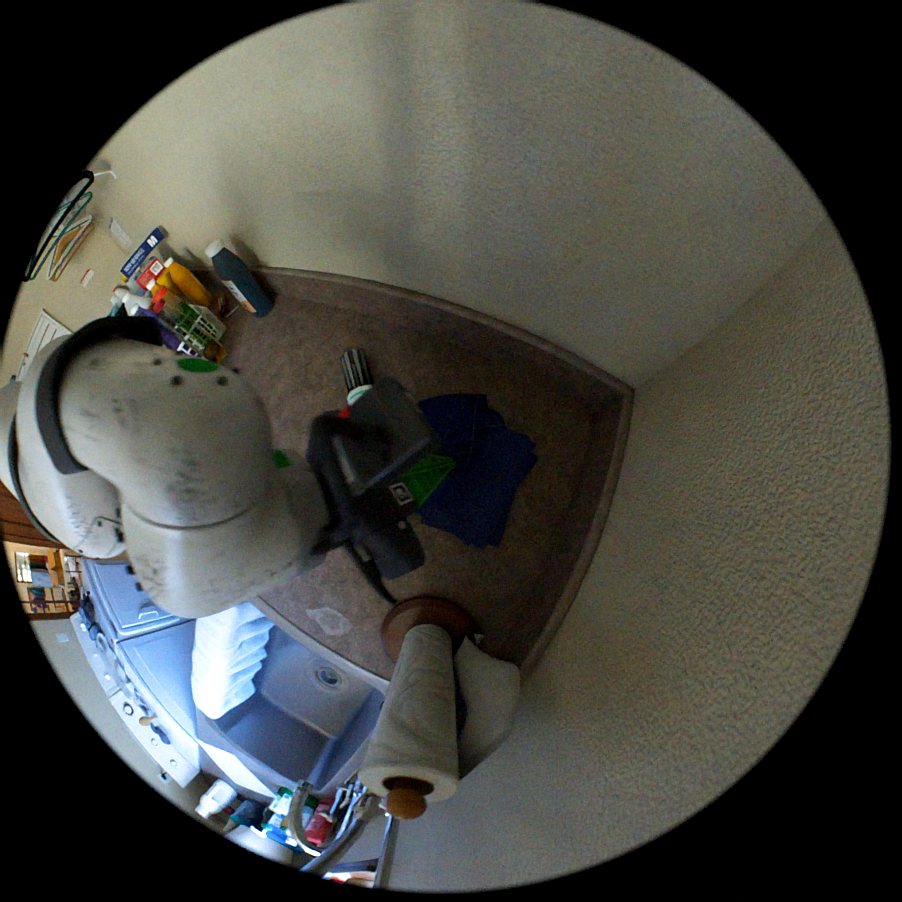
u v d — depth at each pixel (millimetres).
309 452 181
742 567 78
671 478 209
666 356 262
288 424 456
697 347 205
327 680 561
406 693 170
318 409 462
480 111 94
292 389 475
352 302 488
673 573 149
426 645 274
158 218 241
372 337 502
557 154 116
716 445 151
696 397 198
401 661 244
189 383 52
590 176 122
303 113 93
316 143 147
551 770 86
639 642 138
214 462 56
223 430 59
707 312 162
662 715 59
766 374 90
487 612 367
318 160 177
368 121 119
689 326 197
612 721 93
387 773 71
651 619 143
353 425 89
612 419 377
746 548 82
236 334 530
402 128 128
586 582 279
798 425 53
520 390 466
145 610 551
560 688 184
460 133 126
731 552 95
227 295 587
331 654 338
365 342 499
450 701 173
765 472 84
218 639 306
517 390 466
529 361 428
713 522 128
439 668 225
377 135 140
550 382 452
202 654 283
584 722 116
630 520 256
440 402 447
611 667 146
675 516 181
